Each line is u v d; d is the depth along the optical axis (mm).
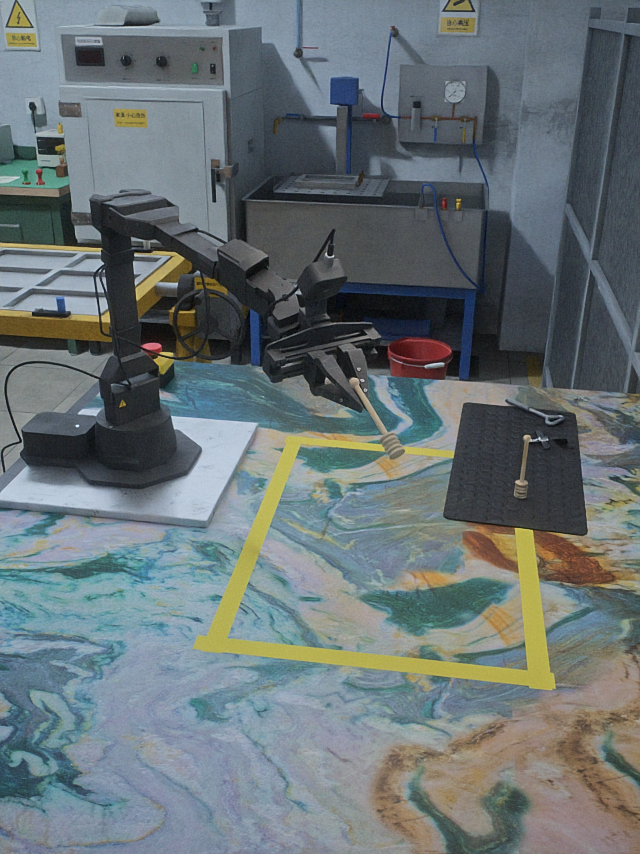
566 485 1450
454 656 1071
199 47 3717
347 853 821
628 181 2420
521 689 1020
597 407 1740
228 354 2290
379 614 1143
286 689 1016
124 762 916
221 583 1200
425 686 1023
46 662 1054
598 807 871
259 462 1517
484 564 1247
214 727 962
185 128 3815
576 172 3528
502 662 1062
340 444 1582
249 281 1130
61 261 2606
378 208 3874
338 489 1436
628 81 2538
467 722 972
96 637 1096
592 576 1224
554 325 3868
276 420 1671
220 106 3752
